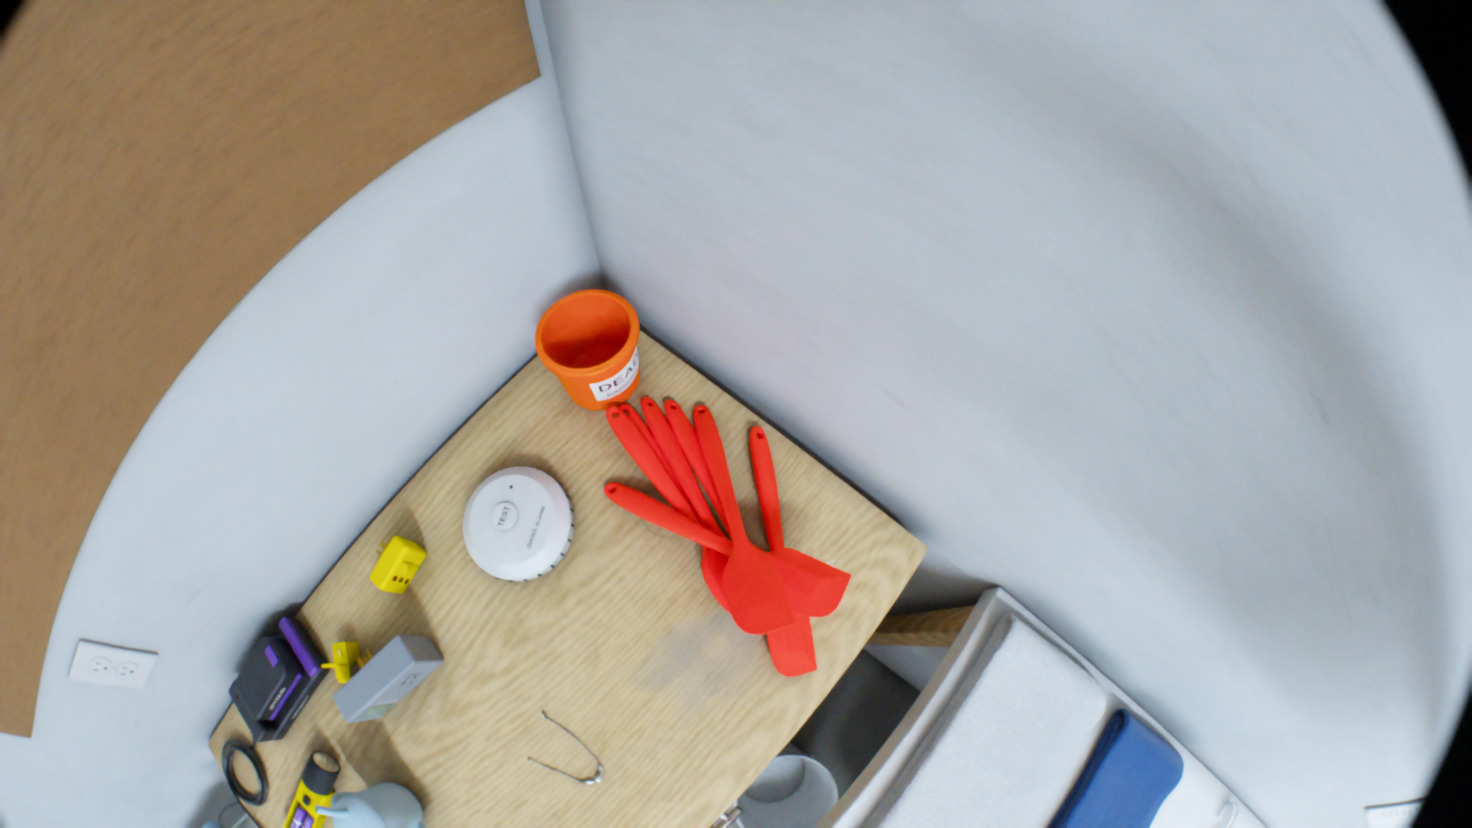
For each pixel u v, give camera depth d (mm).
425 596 462
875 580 475
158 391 197
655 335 629
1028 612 455
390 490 507
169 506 243
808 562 418
